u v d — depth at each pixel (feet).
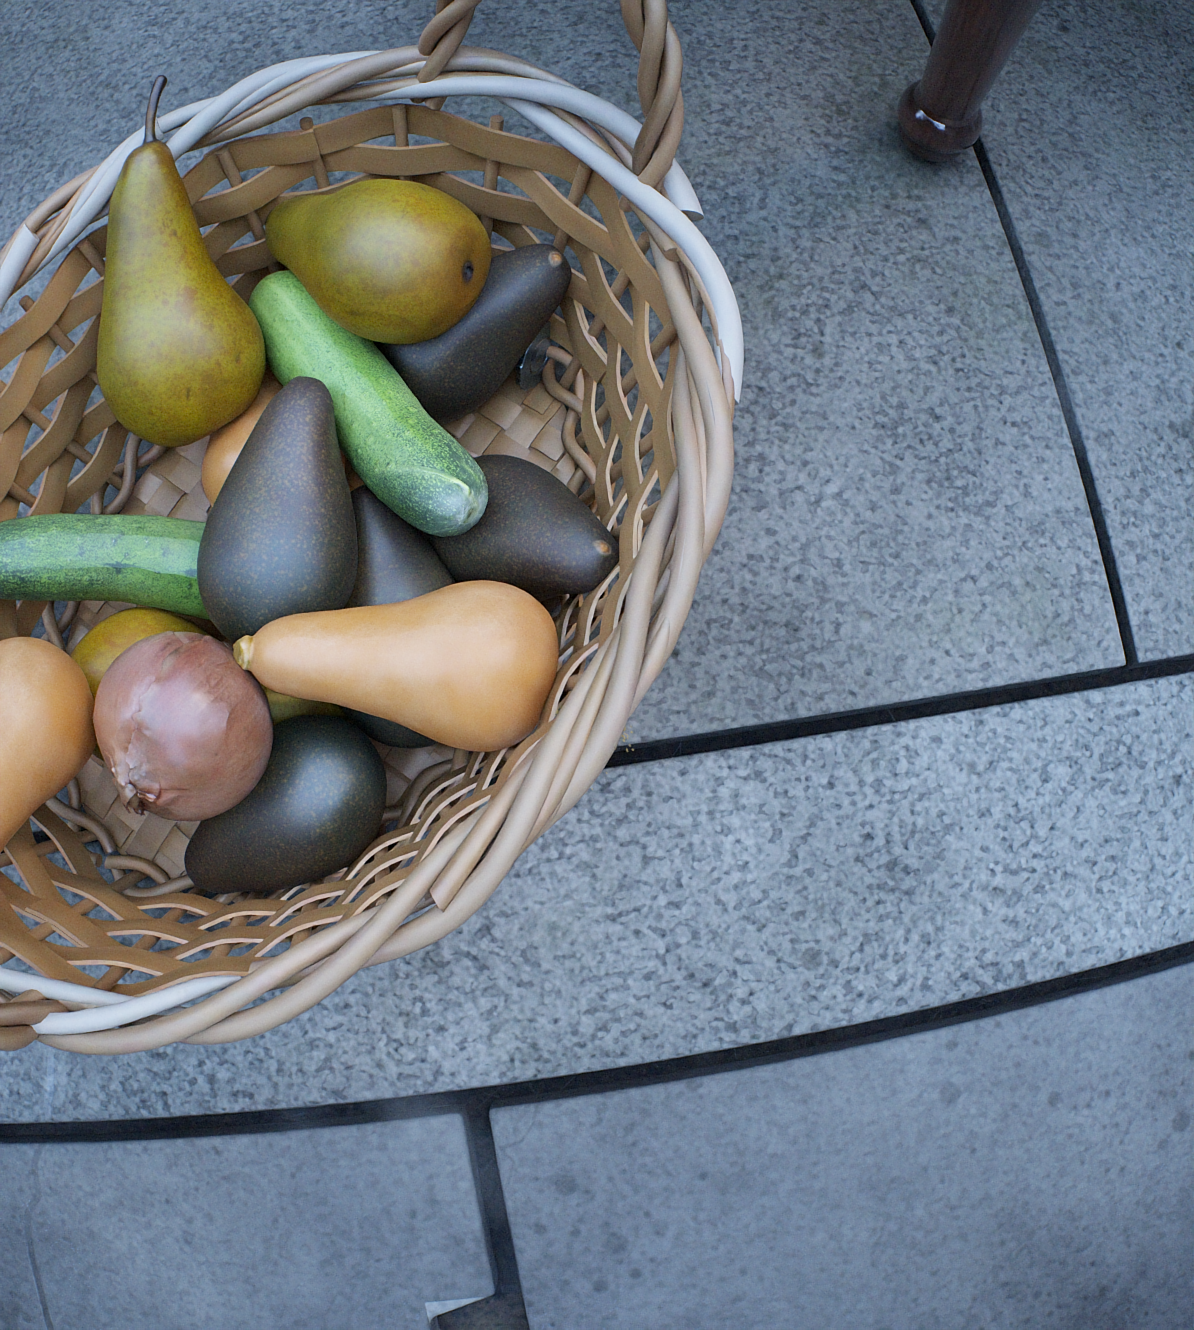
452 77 1.372
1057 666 1.760
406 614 1.348
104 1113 1.603
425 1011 1.649
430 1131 1.619
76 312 1.468
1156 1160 1.632
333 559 1.420
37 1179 1.578
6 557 1.423
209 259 1.429
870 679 1.748
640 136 1.286
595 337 1.624
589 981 1.663
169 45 1.926
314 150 1.468
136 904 1.534
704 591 1.762
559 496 1.498
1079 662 1.762
